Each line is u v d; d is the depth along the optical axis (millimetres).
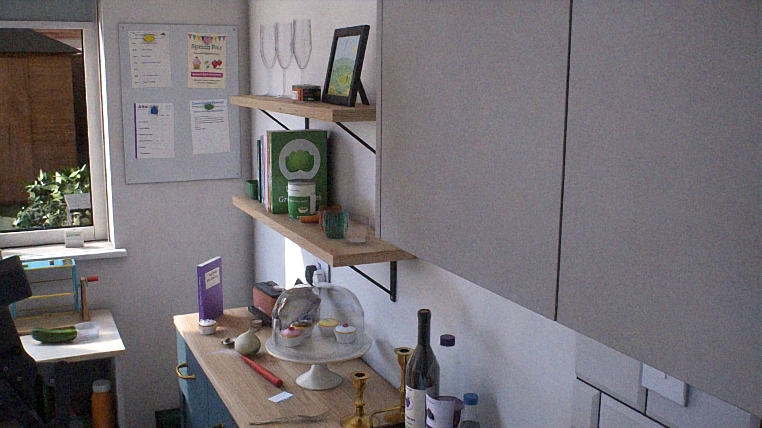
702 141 566
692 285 585
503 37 789
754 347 537
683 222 589
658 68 601
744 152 533
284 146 2216
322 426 1787
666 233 606
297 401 1920
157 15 2874
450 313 1723
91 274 2932
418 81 963
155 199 2988
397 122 1024
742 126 533
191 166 3017
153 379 3105
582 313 707
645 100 616
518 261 794
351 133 1854
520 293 795
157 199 2991
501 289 826
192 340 2342
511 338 1509
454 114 889
